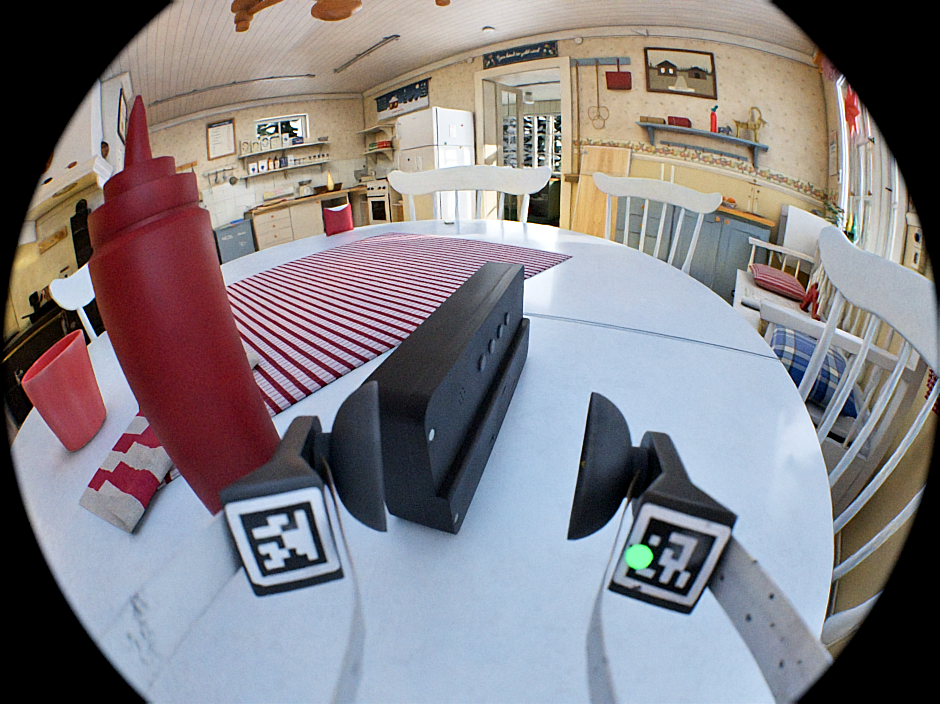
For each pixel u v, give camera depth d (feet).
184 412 0.294
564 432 0.696
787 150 4.488
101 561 0.296
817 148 3.758
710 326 1.126
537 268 1.679
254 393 0.402
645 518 0.172
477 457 0.546
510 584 0.424
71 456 0.502
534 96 14.170
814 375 1.176
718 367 0.880
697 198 3.391
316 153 13.386
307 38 5.711
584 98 7.658
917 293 0.399
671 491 0.170
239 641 0.295
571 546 0.471
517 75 8.750
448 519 0.458
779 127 4.319
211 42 3.670
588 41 6.446
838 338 1.443
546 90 12.714
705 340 1.028
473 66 9.271
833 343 1.488
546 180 3.186
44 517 0.271
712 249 6.263
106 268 0.185
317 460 0.250
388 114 13.015
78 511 0.363
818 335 1.580
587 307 1.261
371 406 0.243
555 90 12.551
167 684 0.168
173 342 0.265
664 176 7.361
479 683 0.294
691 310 1.256
